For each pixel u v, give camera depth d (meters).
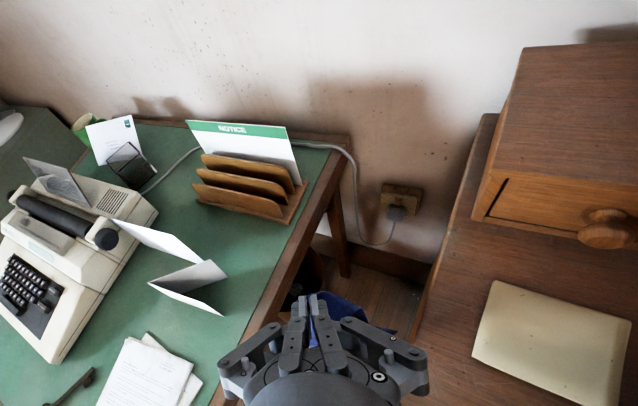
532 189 0.300
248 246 0.566
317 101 0.607
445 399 0.304
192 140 0.795
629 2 0.311
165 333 0.543
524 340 0.297
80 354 0.591
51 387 0.579
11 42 0.988
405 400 0.316
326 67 0.534
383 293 1.084
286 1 0.470
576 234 0.321
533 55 0.339
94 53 0.824
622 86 0.287
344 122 0.621
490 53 0.404
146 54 0.728
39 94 1.250
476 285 0.342
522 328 0.302
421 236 0.837
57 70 1.003
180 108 0.856
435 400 0.307
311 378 0.134
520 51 0.387
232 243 0.584
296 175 0.554
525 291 0.315
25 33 0.902
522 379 0.285
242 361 0.196
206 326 0.519
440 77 0.459
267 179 0.571
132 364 0.531
